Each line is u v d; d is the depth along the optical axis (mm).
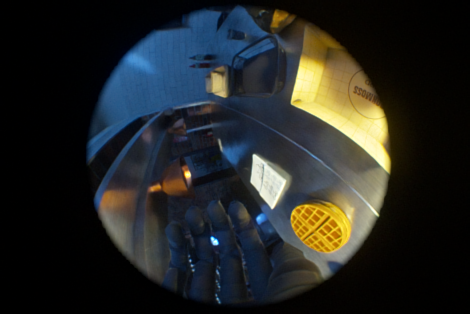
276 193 337
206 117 1716
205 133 1797
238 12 166
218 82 540
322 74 114
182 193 263
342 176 137
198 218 59
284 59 165
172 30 470
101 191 83
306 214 198
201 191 2831
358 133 84
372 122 66
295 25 88
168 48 617
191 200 2870
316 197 203
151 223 179
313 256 201
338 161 142
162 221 280
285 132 259
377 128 61
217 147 2203
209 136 1863
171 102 1067
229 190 3480
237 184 3479
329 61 89
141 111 902
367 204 82
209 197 3197
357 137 80
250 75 299
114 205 102
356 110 86
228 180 3104
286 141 265
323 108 136
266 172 363
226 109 610
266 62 215
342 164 134
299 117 204
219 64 507
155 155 368
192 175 9444
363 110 75
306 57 98
